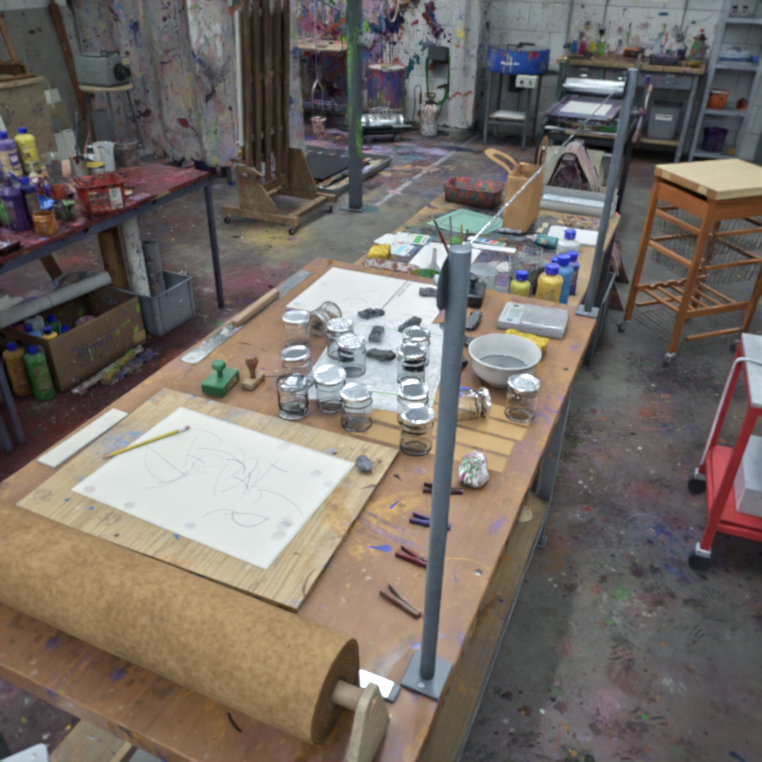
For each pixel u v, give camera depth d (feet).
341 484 4.197
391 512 4.054
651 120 21.219
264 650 2.590
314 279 6.842
